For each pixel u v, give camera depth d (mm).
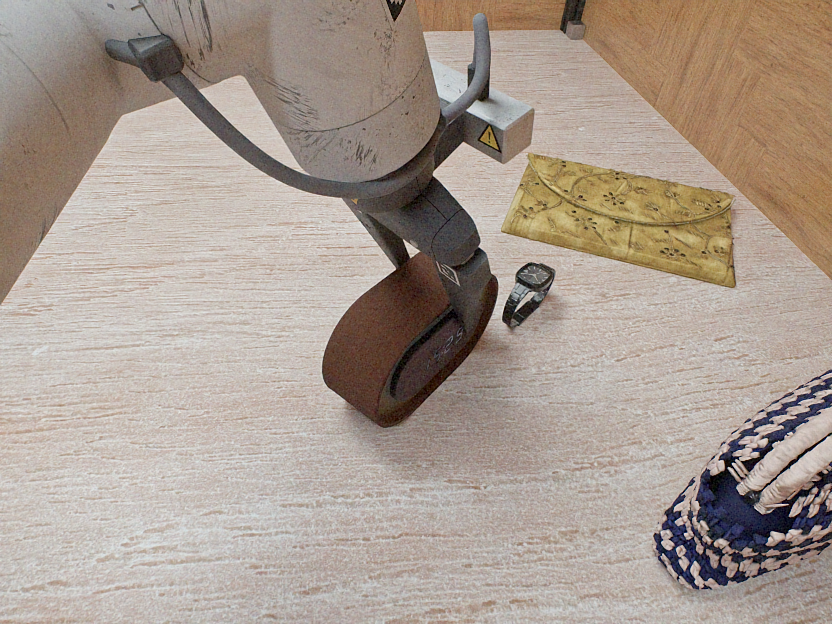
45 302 516
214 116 198
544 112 843
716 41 720
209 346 485
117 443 413
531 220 613
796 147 611
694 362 492
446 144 308
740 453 314
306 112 217
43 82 144
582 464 415
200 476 397
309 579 350
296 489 392
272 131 769
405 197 285
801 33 592
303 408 442
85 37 167
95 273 547
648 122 831
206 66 195
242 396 448
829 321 535
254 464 405
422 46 227
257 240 594
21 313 505
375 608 339
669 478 409
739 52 682
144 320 504
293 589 345
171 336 491
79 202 632
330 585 347
